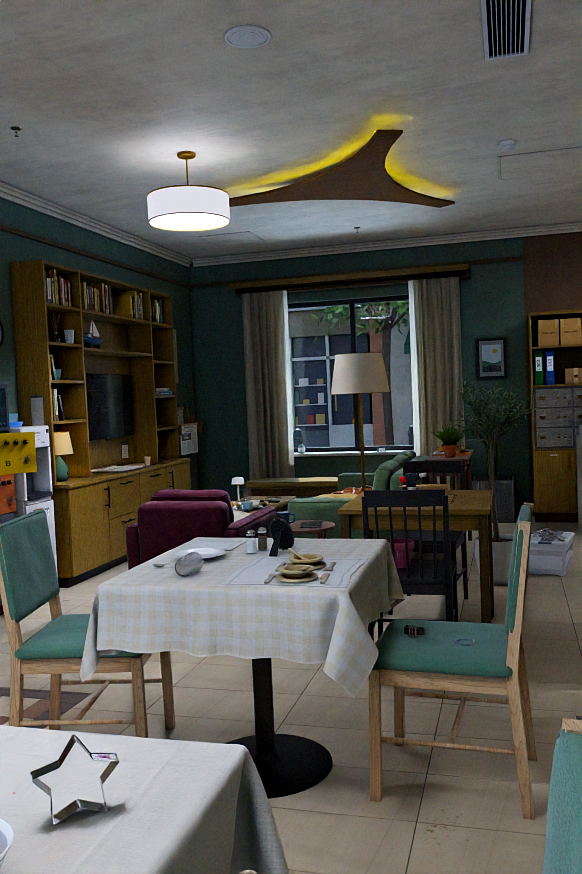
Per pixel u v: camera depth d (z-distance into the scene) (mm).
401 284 8153
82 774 1214
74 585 5730
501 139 4978
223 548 2986
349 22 3324
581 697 3290
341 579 2411
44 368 5586
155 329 7702
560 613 4511
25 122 4331
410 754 2840
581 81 4080
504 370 7902
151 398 7232
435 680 2455
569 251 7700
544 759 2758
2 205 5554
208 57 3606
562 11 3306
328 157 5203
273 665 3842
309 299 8422
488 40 3548
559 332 7545
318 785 2642
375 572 2725
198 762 1238
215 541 3142
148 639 2417
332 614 2296
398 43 3544
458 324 7859
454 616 3856
